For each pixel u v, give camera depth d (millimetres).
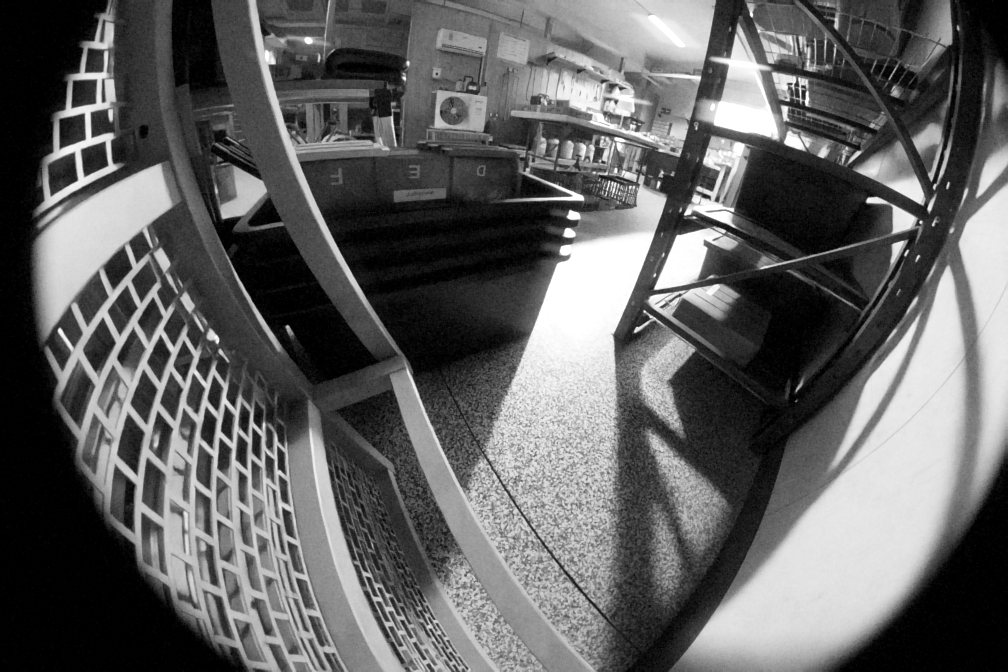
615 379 715
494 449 490
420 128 3287
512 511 379
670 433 565
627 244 1700
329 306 358
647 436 556
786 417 437
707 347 637
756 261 947
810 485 237
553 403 620
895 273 273
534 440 524
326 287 217
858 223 721
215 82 374
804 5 261
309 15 2431
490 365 697
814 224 706
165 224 82
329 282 217
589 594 250
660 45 4001
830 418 319
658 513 386
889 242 262
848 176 313
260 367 169
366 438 437
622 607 225
